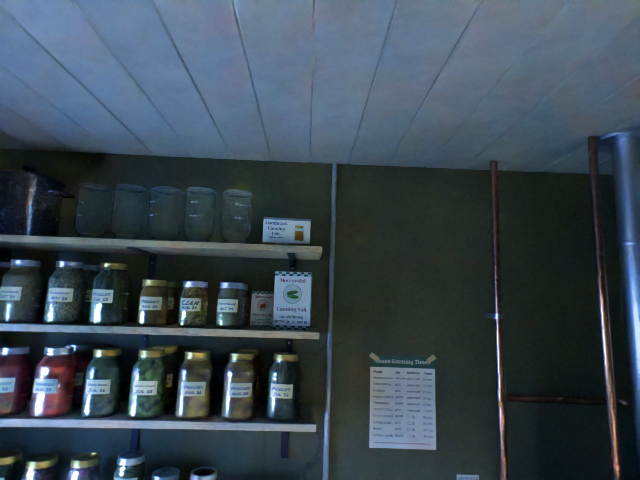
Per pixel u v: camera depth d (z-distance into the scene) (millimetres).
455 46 816
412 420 1379
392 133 1223
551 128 1158
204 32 793
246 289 1357
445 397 1394
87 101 1094
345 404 1381
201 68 916
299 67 897
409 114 1099
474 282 1454
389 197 1491
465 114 1090
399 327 1423
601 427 1395
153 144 1378
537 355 1424
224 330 1190
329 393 1365
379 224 1475
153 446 1344
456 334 1426
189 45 835
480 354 1418
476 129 1178
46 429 1343
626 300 1137
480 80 926
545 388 1408
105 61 904
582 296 1459
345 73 914
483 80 926
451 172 1512
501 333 1332
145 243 1221
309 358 1399
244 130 1238
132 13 749
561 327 1440
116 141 1366
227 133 1265
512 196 1505
